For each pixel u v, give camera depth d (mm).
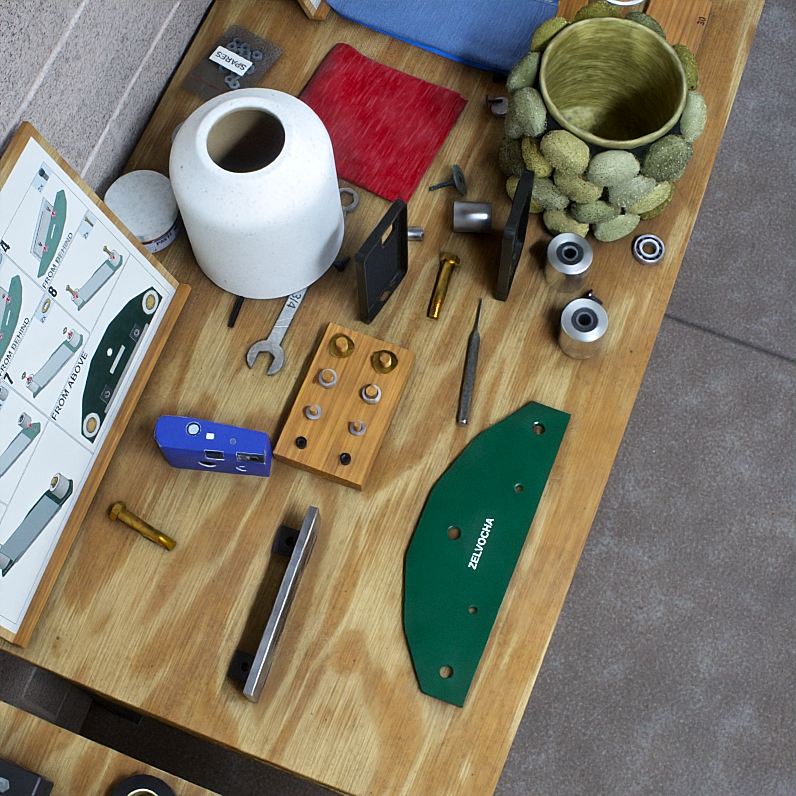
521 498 1500
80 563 1491
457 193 1638
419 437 1535
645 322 1578
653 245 1606
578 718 2312
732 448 2471
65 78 1436
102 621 1469
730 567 2397
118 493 1518
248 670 1444
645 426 2488
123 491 1518
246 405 1551
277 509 1509
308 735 1425
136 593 1479
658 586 2388
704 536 2417
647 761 2285
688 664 2340
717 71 1694
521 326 1578
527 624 1462
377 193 1631
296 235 1481
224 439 1472
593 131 1645
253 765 2293
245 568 1487
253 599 1476
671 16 1709
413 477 1519
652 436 2481
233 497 1514
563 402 1547
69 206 1411
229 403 1552
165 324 1569
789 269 2591
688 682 2329
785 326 2551
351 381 1533
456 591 1466
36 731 1428
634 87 1578
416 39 1701
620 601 2380
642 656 2346
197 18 1735
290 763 1416
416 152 1648
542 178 1511
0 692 1878
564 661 2346
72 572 1488
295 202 1438
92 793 1406
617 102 1627
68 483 1486
